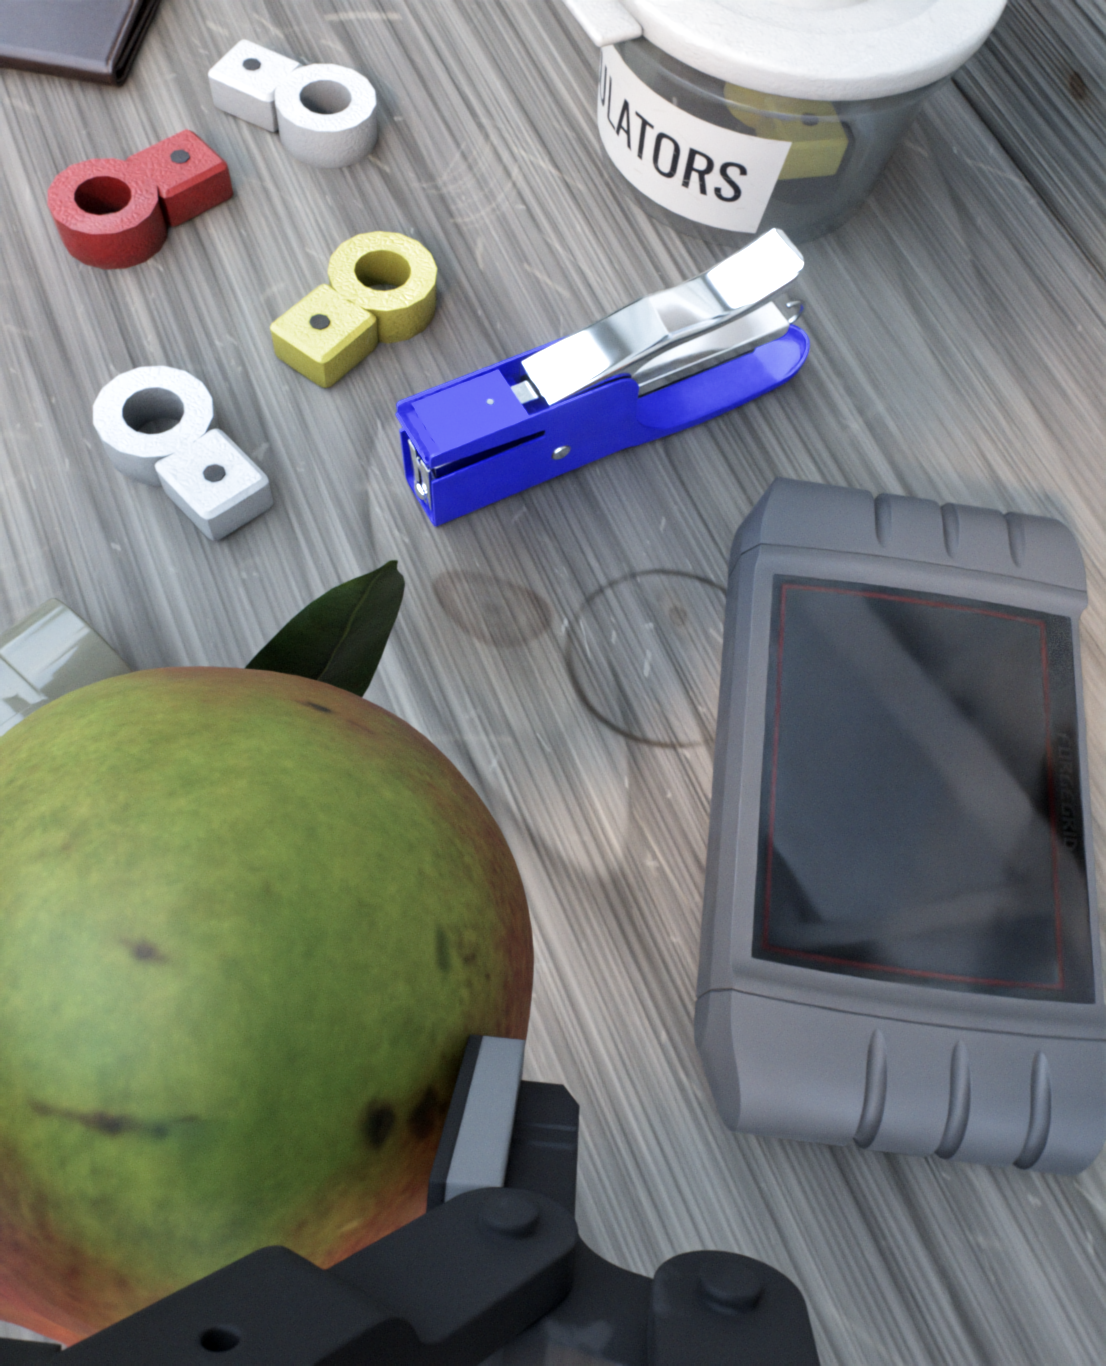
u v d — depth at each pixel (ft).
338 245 1.632
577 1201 1.157
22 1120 0.398
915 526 1.372
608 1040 1.223
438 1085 0.451
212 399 1.509
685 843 1.318
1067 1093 1.118
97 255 1.556
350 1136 0.419
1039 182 1.778
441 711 1.359
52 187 1.546
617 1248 1.143
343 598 0.662
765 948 1.157
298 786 0.471
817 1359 0.287
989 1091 1.113
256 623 1.384
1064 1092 1.118
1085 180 1.696
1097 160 1.665
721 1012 1.133
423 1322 0.288
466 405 1.337
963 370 1.637
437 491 1.375
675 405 1.563
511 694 1.375
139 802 0.449
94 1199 0.389
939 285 1.699
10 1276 0.428
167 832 0.437
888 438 1.577
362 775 0.501
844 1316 1.135
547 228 1.678
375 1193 0.431
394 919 0.454
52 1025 0.402
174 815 0.442
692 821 1.330
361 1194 0.426
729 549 1.483
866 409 1.594
